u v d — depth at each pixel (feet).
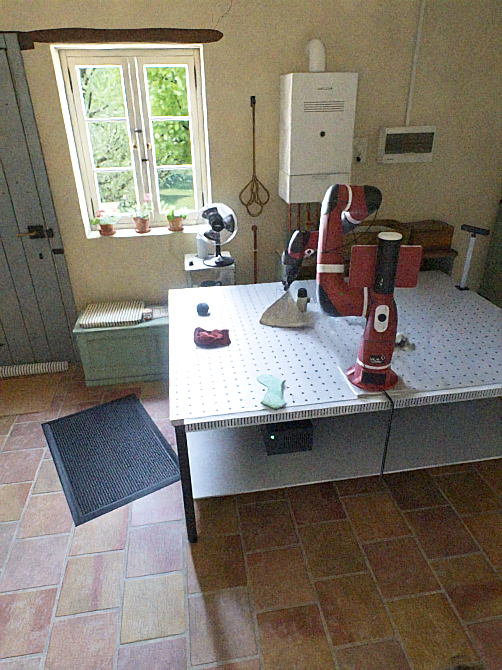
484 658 5.216
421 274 9.811
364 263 5.524
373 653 5.285
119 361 10.187
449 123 10.065
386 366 5.912
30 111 8.660
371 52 9.178
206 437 7.568
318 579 6.112
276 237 10.662
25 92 8.508
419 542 6.584
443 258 10.705
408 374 6.312
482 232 8.323
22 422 9.234
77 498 7.385
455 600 5.819
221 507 7.214
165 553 6.502
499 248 11.194
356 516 7.009
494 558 6.333
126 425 9.046
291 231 10.472
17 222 9.515
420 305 8.370
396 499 7.292
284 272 9.969
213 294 9.028
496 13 9.201
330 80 8.404
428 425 7.735
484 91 9.865
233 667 5.182
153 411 9.474
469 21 9.192
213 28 8.581
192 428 5.518
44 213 9.548
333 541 6.623
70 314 10.653
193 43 8.639
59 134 8.998
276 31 8.759
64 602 5.893
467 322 7.712
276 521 6.955
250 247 10.677
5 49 8.217
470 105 9.956
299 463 6.990
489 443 7.309
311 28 8.826
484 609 5.711
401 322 7.759
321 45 8.548
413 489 7.469
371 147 10.044
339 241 5.746
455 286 9.101
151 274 10.609
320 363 6.617
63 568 6.326
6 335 10.614
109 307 10.324
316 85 8.406
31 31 8.177
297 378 6.275
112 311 10.117
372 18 8.906
